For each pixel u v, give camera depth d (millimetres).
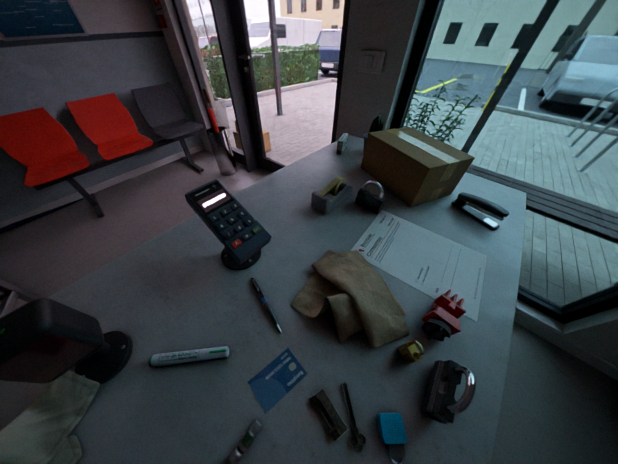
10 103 1325
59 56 1386
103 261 1359
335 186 575
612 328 742
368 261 458
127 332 350
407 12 658
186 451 243
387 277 429
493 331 343
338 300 334
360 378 302
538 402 786
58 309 236
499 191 657
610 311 754
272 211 586
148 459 237
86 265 1334
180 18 1567
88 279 428
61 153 1559
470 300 385
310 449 246
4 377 195
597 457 656
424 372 304
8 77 1264
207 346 336
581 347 866
